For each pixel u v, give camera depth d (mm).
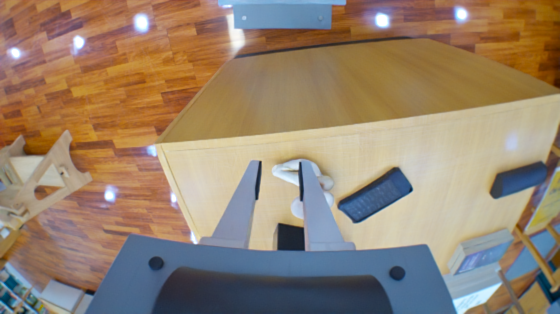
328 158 426
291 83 644
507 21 940
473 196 439
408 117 382
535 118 351
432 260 78
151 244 94
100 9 1134
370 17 1046
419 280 72
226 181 467
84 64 1267
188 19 1127
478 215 461
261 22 1095
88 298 2519
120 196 1664
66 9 1143
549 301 1499
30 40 1234
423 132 390
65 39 1215
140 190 1608
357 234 501
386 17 1036
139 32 1170
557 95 324
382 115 405
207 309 55
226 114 524
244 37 1141
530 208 1425
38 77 1335
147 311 66
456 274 504
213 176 465
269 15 1079
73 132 1476
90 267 2303
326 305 55
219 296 59
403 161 416
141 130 1402
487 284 477
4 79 1376
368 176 435
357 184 444
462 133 383
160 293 59
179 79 1253
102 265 2214
